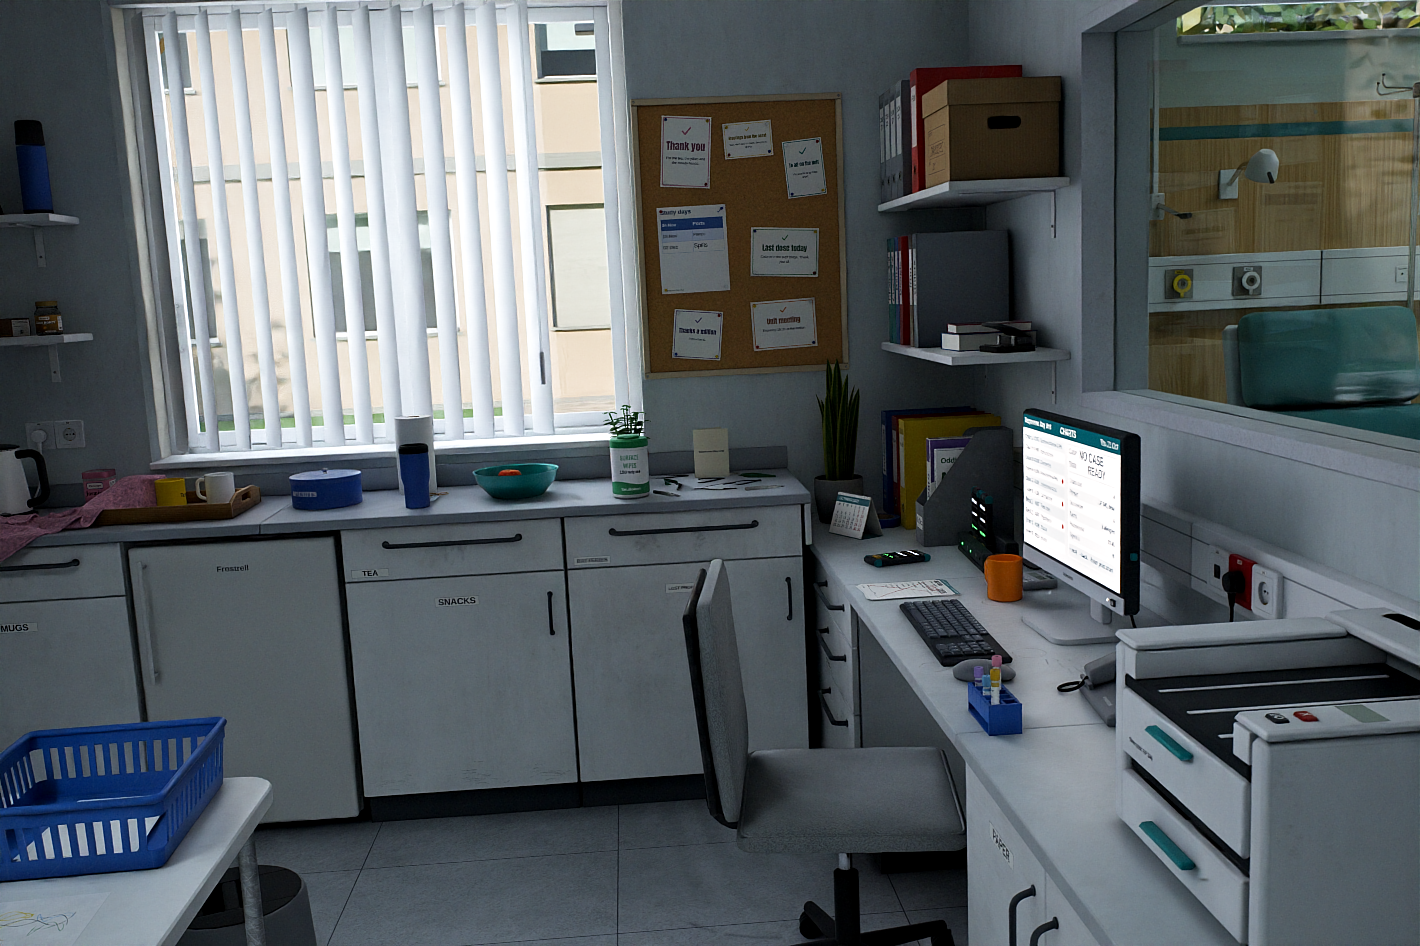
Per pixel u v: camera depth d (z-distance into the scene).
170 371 3.955
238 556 3.480
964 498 3.473
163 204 3.810
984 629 2.585
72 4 3.696
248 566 3.486
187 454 4.067
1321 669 1.620
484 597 3.539
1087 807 1.752
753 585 3.592
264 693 3.541
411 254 3.924
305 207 3.925
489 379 3.966
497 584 3.536
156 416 3.963
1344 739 1.291
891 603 2.898
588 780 3.640
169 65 3.821
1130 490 2.313
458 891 3.226
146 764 3.545
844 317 3.981
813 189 3.921
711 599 2.421
